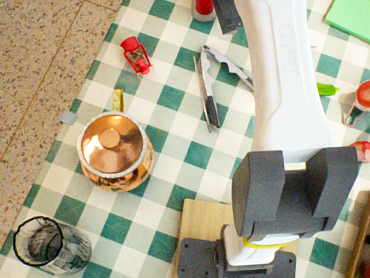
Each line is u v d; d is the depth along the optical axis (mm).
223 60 926
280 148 384
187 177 864
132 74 925
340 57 948
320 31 965
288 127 389
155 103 907
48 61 1761
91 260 814
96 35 1800
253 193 390
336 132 898
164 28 959
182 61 937
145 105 906
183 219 827
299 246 830
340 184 389
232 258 639
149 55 939
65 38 1793
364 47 956
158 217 840
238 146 884
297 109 394
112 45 944
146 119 897
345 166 379
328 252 828
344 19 963
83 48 1781
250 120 901
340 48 954
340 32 965
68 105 1708
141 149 748
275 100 398
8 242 820
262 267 682
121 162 736
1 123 1681
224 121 899
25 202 843
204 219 828
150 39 950
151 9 972
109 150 733
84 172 801
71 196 848
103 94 911
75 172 862
